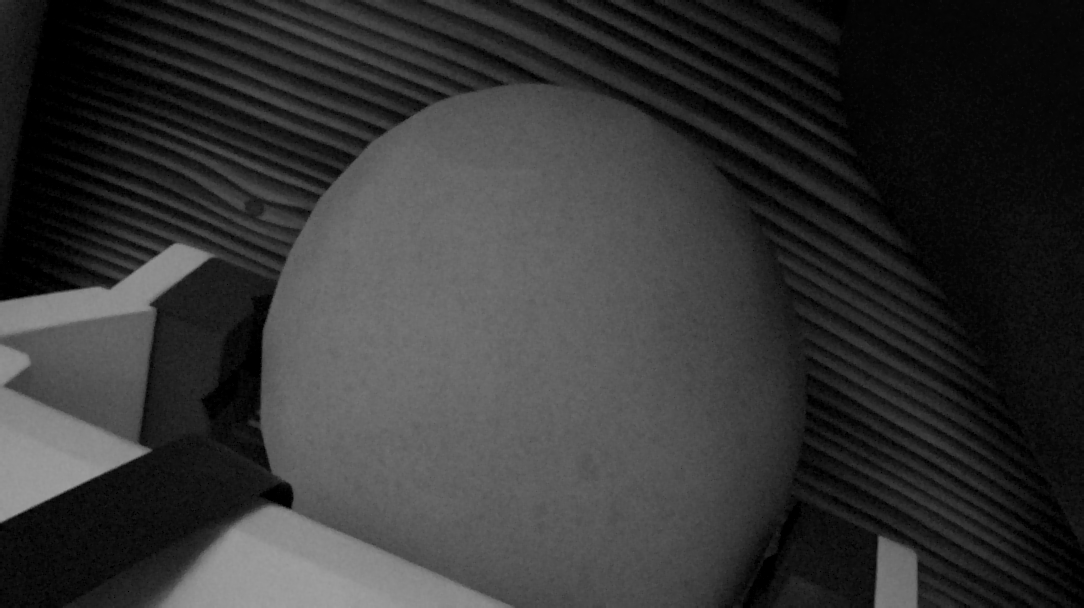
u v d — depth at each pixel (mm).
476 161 101
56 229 155
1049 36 67
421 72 137
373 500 108
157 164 148
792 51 129
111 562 73
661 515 106
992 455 158
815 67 130
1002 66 73
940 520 166
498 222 99
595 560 107
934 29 89
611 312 99
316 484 113
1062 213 61
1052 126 63
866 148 120
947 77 84
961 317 93
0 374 101
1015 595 172
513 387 100
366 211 105
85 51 139
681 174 104
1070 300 59
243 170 148
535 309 98
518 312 98
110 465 85
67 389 117
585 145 101
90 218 154
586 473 102
